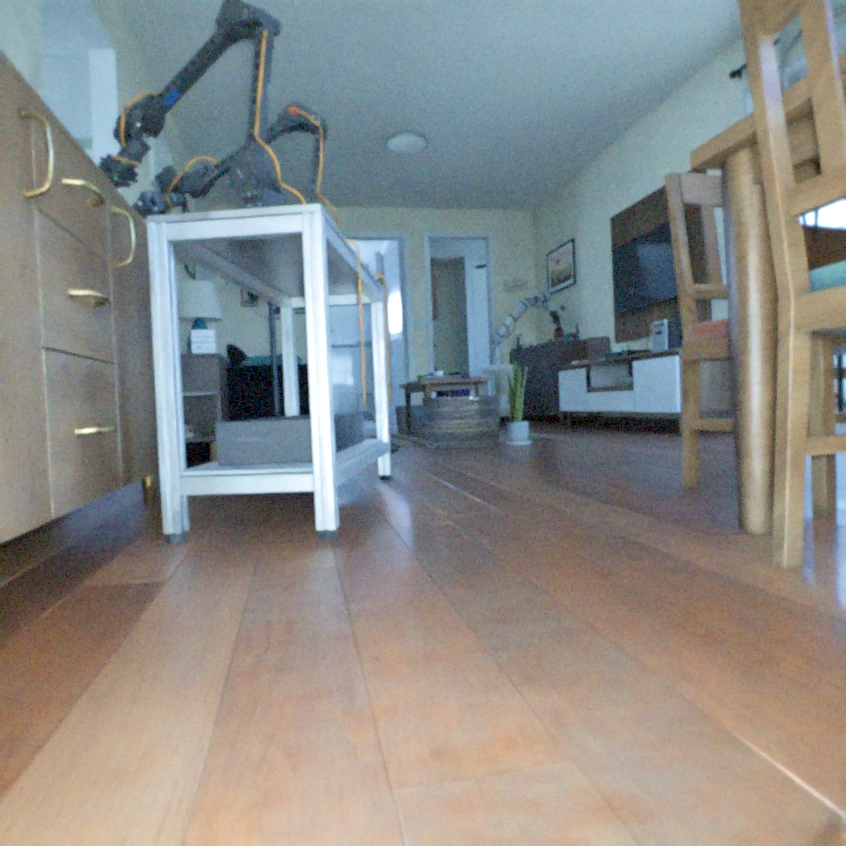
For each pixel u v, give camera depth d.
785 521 0.933
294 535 1.333
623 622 0.745
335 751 0.493
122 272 1.470
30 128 0.971
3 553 1.267
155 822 0.414
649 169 4.769
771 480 1.164
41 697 0.607
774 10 0.880
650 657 0.642
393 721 0.536
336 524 1.284
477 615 0.792
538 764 0.463
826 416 1.291
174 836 0.399
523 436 3.595
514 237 7.076
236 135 4.826
